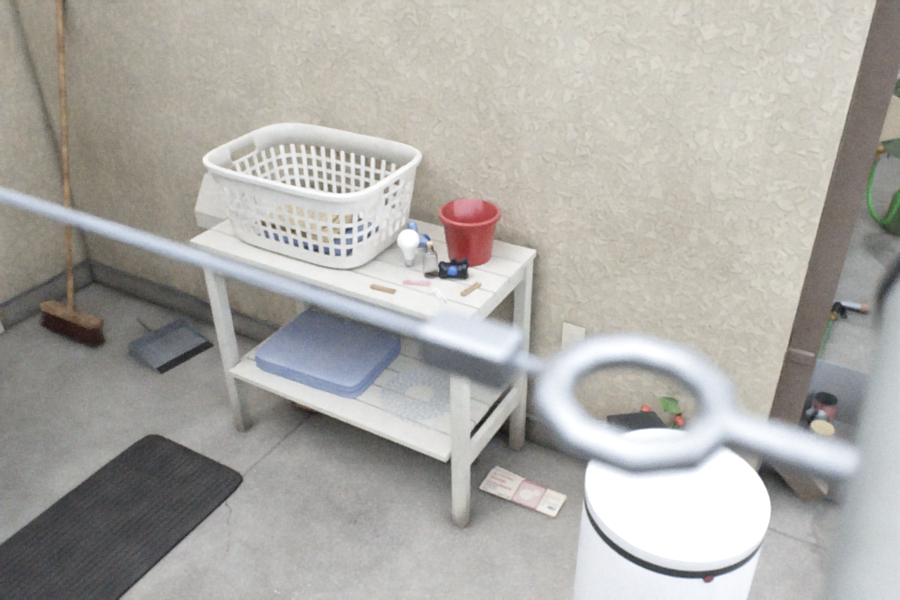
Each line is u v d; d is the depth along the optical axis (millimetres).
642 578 1452
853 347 3079
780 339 2028
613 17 1863
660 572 1424
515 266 2174
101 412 2821
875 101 1734
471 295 2050
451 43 2113
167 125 2853
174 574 2220
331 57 2337
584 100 1996
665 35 1822
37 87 3139
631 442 145
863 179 1820
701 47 1794
